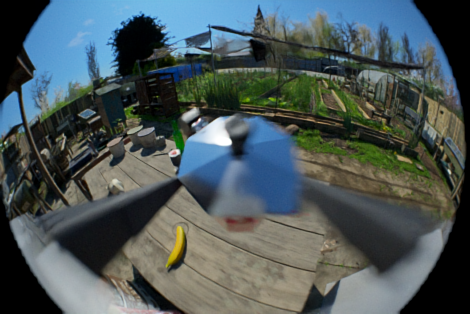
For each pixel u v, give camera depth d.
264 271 0.348
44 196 1.229
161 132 3.255
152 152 1.004
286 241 0.429
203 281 0.329
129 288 0.500
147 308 0.434
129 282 0.575
